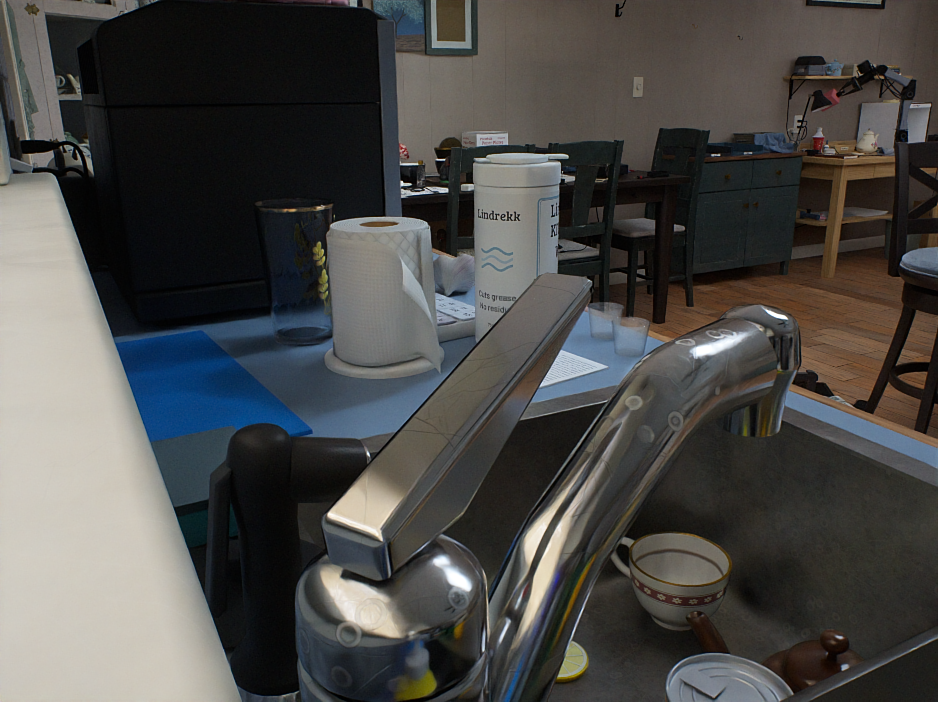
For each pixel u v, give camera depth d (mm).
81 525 108
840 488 647
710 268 5007
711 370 291
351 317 803
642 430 273
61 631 87
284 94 973
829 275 5272
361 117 1026
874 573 627
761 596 733
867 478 624
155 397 756
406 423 222
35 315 211
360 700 196
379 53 1014
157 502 116
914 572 597
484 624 207
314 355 885
